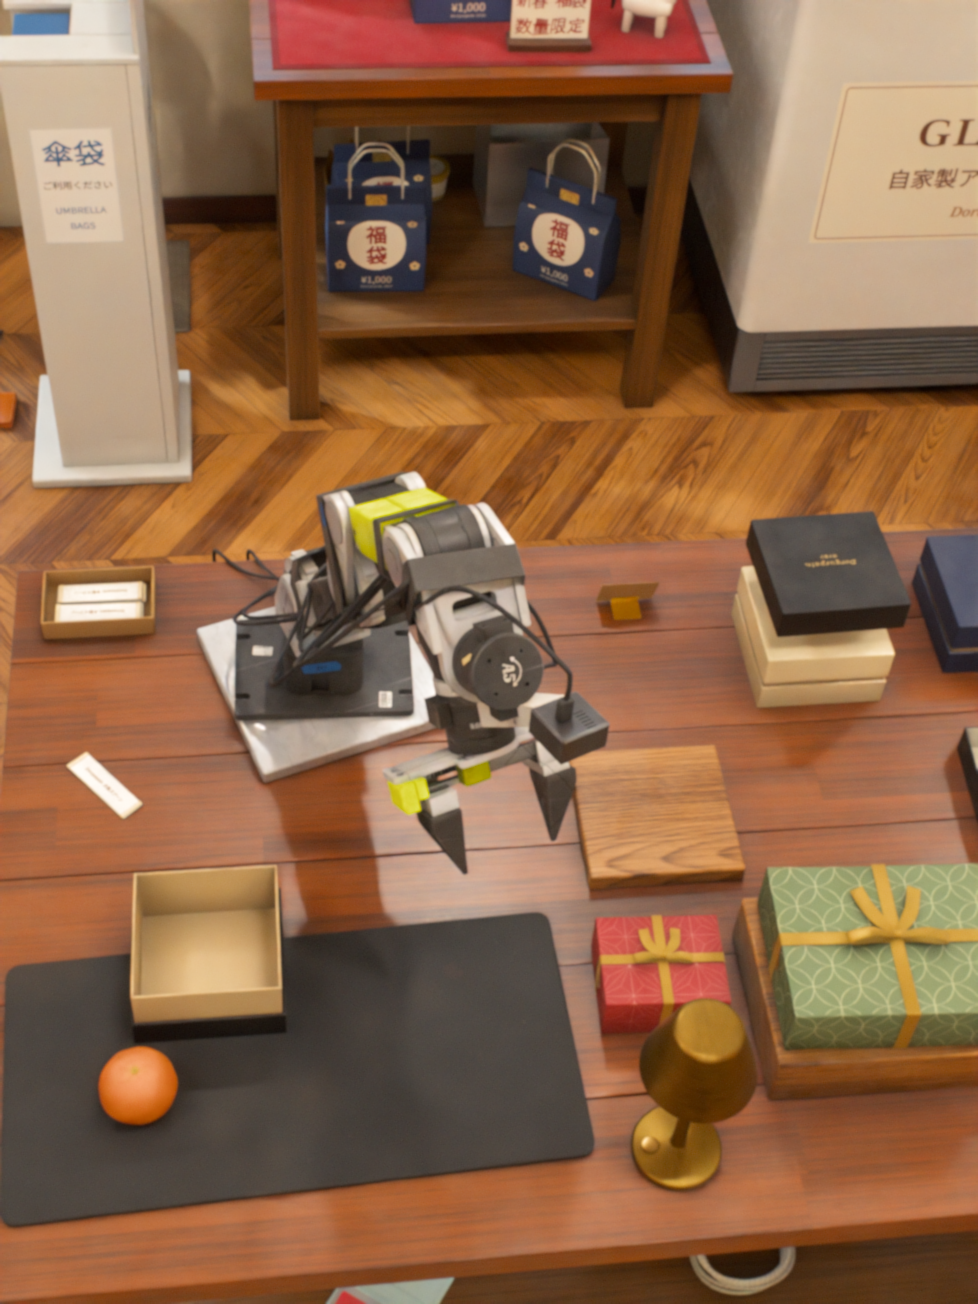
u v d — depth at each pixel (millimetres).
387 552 1372
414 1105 1553
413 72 2760
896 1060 1546
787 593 1785
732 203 3196
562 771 1433
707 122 3343
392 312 3172
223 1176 1501
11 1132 1517
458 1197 1505
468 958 1653
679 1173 1519
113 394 3024
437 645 1338
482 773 1399
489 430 3281
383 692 1829
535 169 3151
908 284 3158
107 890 1686
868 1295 2005
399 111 2846
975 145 2959
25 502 3097
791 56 2815
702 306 3555
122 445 3108
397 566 1358
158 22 3325
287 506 3124
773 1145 1551
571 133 3402
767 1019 1568
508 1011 1618
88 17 2645
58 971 1621
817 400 3385
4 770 1772
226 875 1625
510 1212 1499
